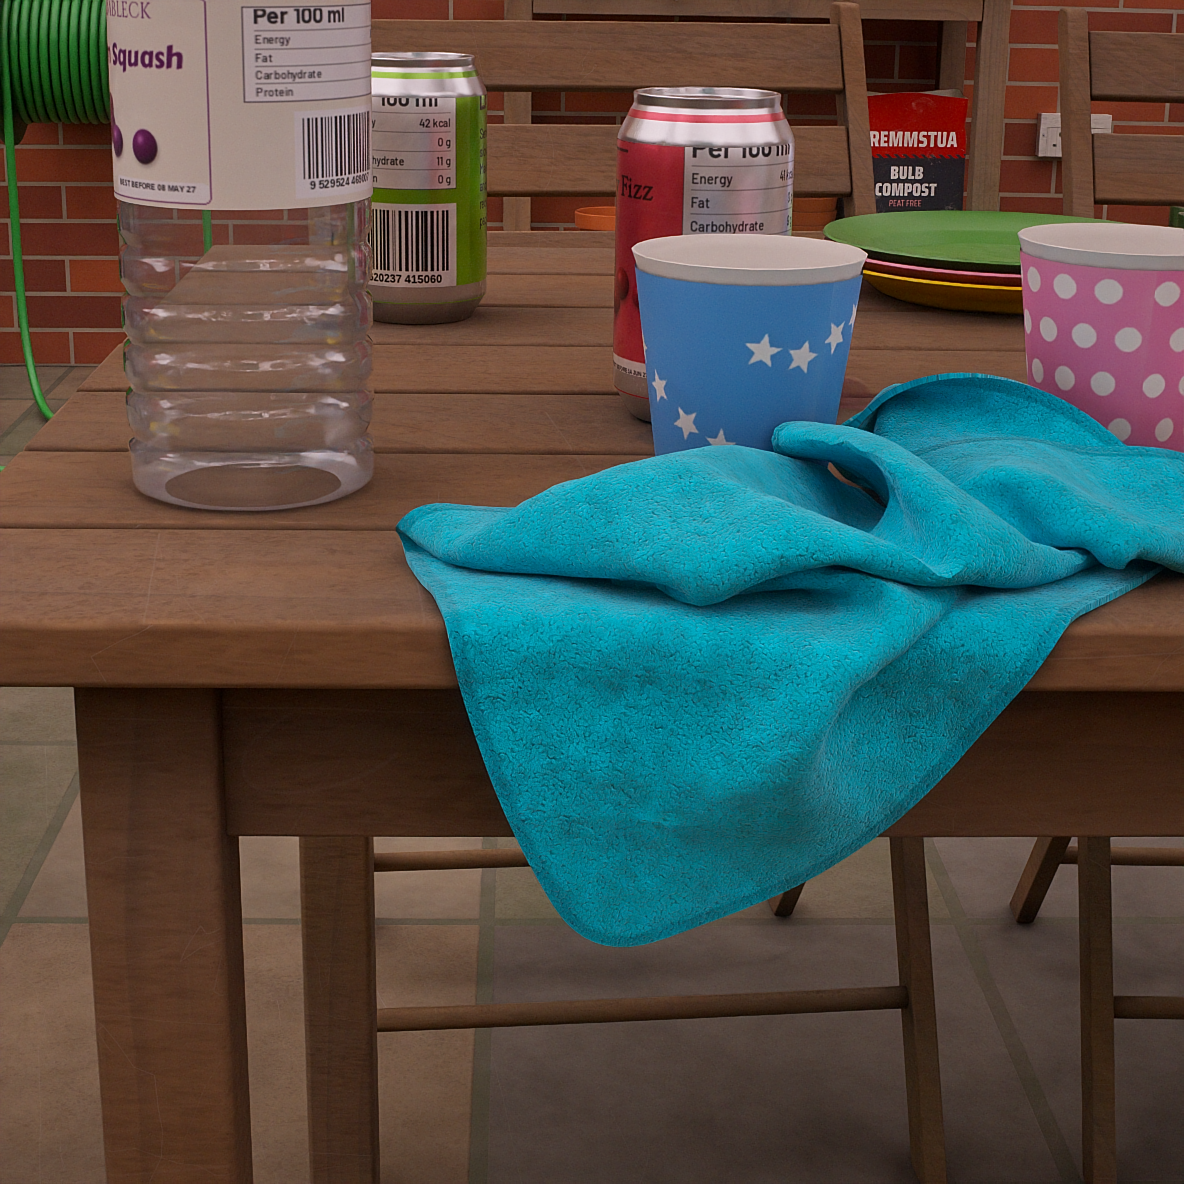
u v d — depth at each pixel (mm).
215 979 652
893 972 1929
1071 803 655
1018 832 657
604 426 808
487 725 588
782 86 1760
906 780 600
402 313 996
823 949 1971
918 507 588
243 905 2038
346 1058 1312
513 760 591
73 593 602
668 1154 1638
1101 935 1614
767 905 2058
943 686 589
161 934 646
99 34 3898
